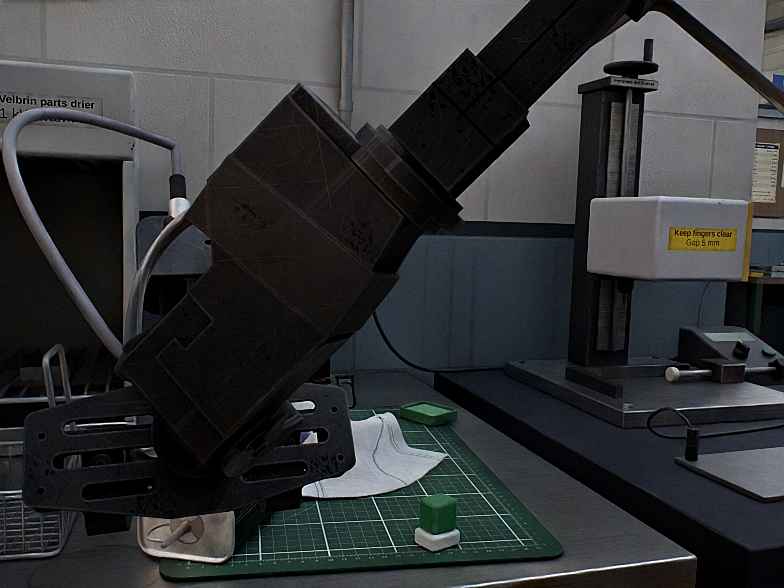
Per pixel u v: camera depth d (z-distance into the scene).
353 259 0.232
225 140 1.116
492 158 0.240
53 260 0.284
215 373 0.242
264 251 0.238
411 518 0.624
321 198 0.235
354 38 1.159
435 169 0.225
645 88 1.156
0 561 0.533
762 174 5.359
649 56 1.157
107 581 0.509
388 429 0.787
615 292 1.188
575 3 0.219
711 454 0.816
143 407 0.355
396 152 0.231
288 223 0.236
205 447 0.246
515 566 0.550
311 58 1.142
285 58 1.130
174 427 0.248
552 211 1.294
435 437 0.857
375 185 0.234
